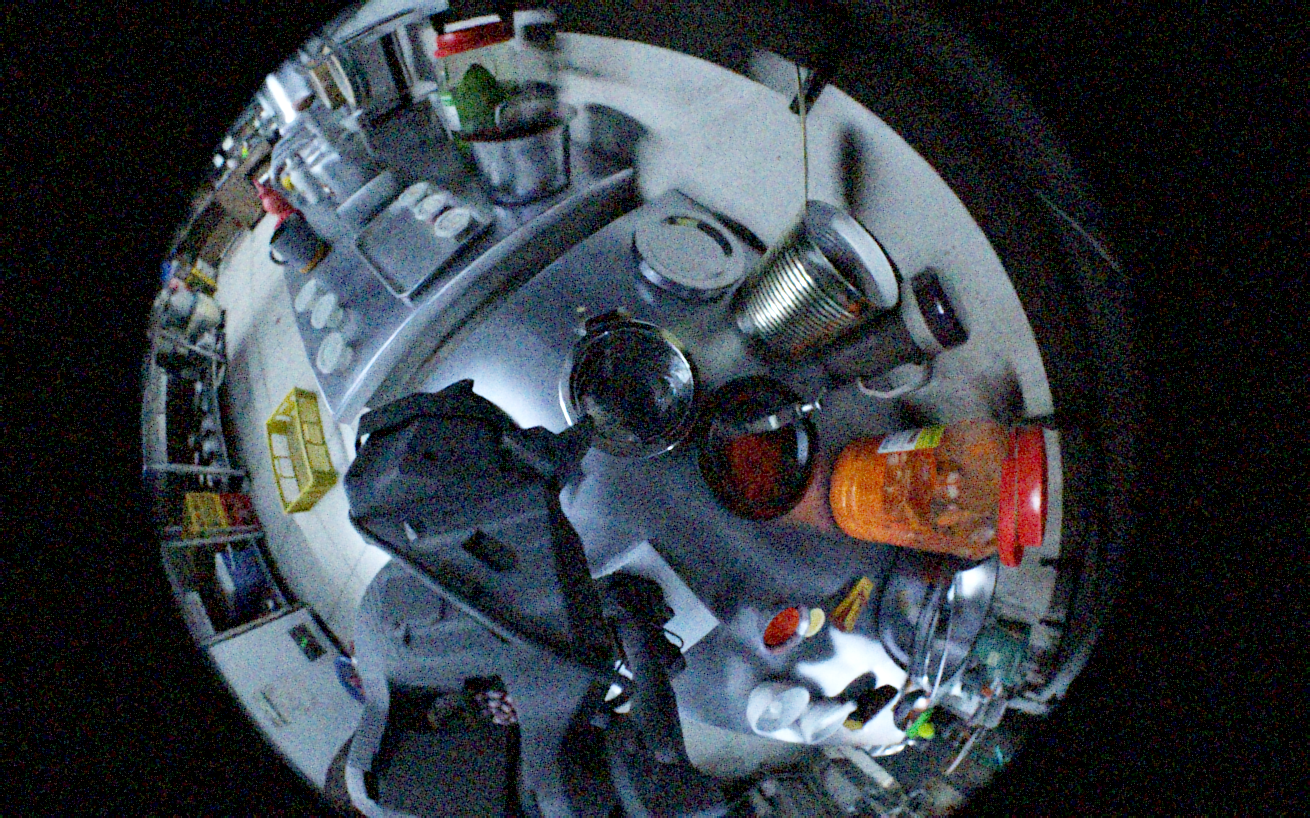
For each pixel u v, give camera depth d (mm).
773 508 312
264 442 723
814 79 128
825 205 230
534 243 409
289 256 196
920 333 212
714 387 342
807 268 222
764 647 256
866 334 289
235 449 603
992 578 217
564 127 261
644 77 233
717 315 365
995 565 220
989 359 215
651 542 294
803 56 113
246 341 729
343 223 289
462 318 395
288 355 859
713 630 282
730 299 375
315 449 845
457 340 421
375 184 242
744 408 342
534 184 324
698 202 417
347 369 258
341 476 867
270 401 777
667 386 331
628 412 317
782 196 311
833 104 149
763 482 325
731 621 288
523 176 301
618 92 275
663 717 97
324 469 843
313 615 615
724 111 239
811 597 310
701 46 156
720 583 296
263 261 822
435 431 65
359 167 197
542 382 307
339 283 272
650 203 393
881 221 234
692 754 848
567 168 345
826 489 345
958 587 284
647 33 157
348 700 386
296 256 209
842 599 317
